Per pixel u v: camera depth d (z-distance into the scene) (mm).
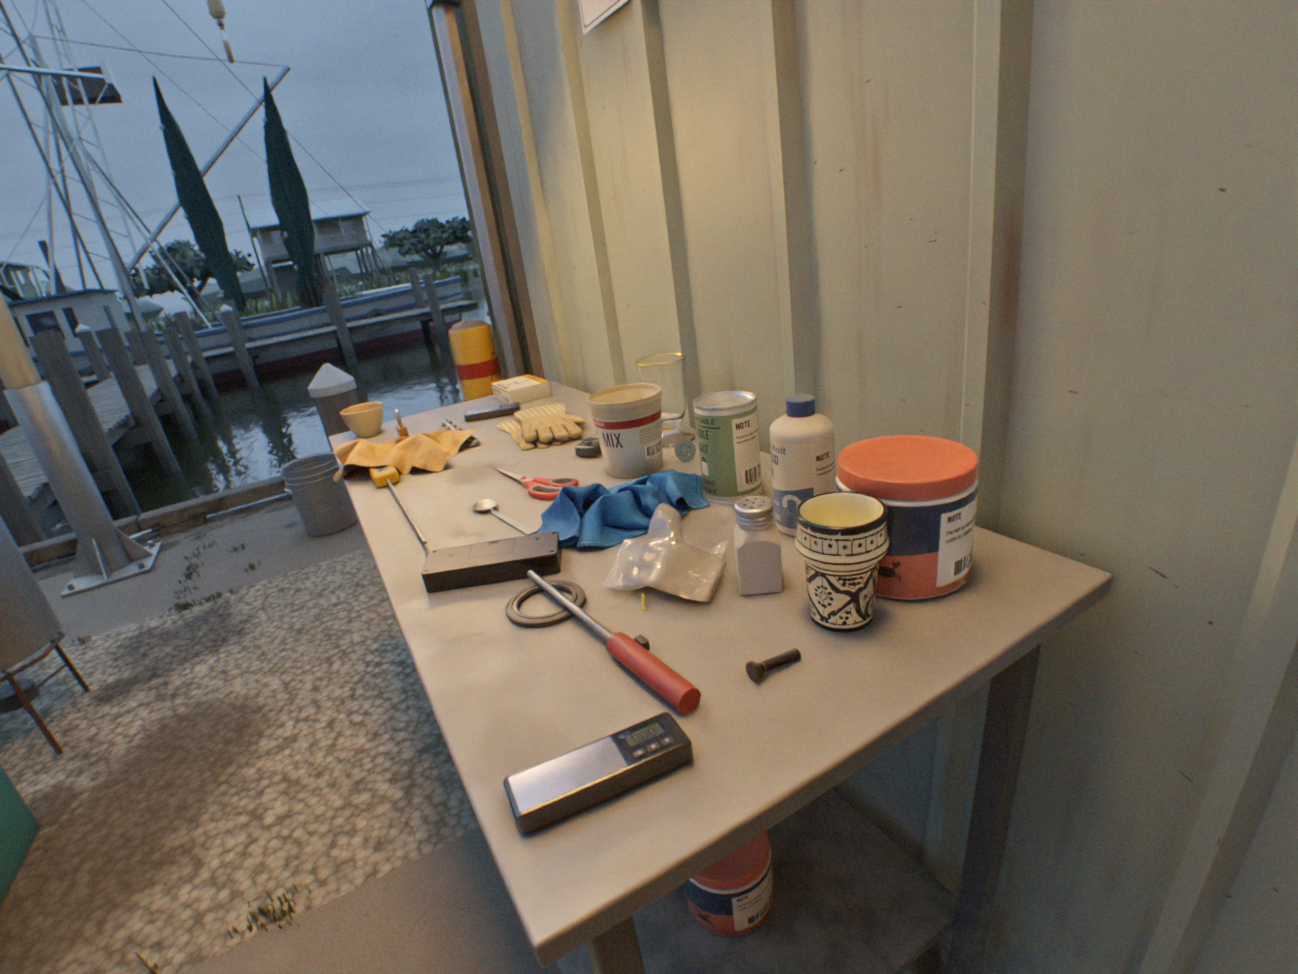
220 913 1281
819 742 465
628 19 1033
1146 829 667
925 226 692
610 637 590
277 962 1170
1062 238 571
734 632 608
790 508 753
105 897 1342
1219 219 464
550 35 1274
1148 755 643
